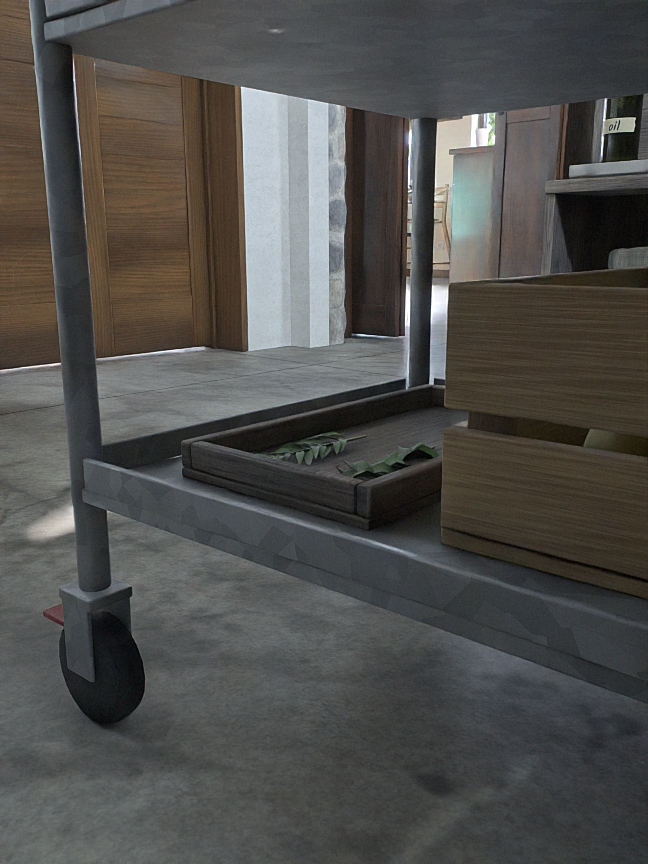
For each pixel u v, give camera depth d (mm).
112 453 644
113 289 2618
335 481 527
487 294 440
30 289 2418
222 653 767
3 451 1506
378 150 3031
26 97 2324
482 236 4599
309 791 577
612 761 610
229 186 2733
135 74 2559
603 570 430
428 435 736
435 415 819
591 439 471
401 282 3095
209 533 520
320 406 831
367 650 772
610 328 400
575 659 364
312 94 728
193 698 693
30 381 2251
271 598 884
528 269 3984
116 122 2538
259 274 2838
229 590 904
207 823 546
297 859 515
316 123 2788
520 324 430
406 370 2420
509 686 710
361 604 868
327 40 533
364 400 784
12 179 2330
